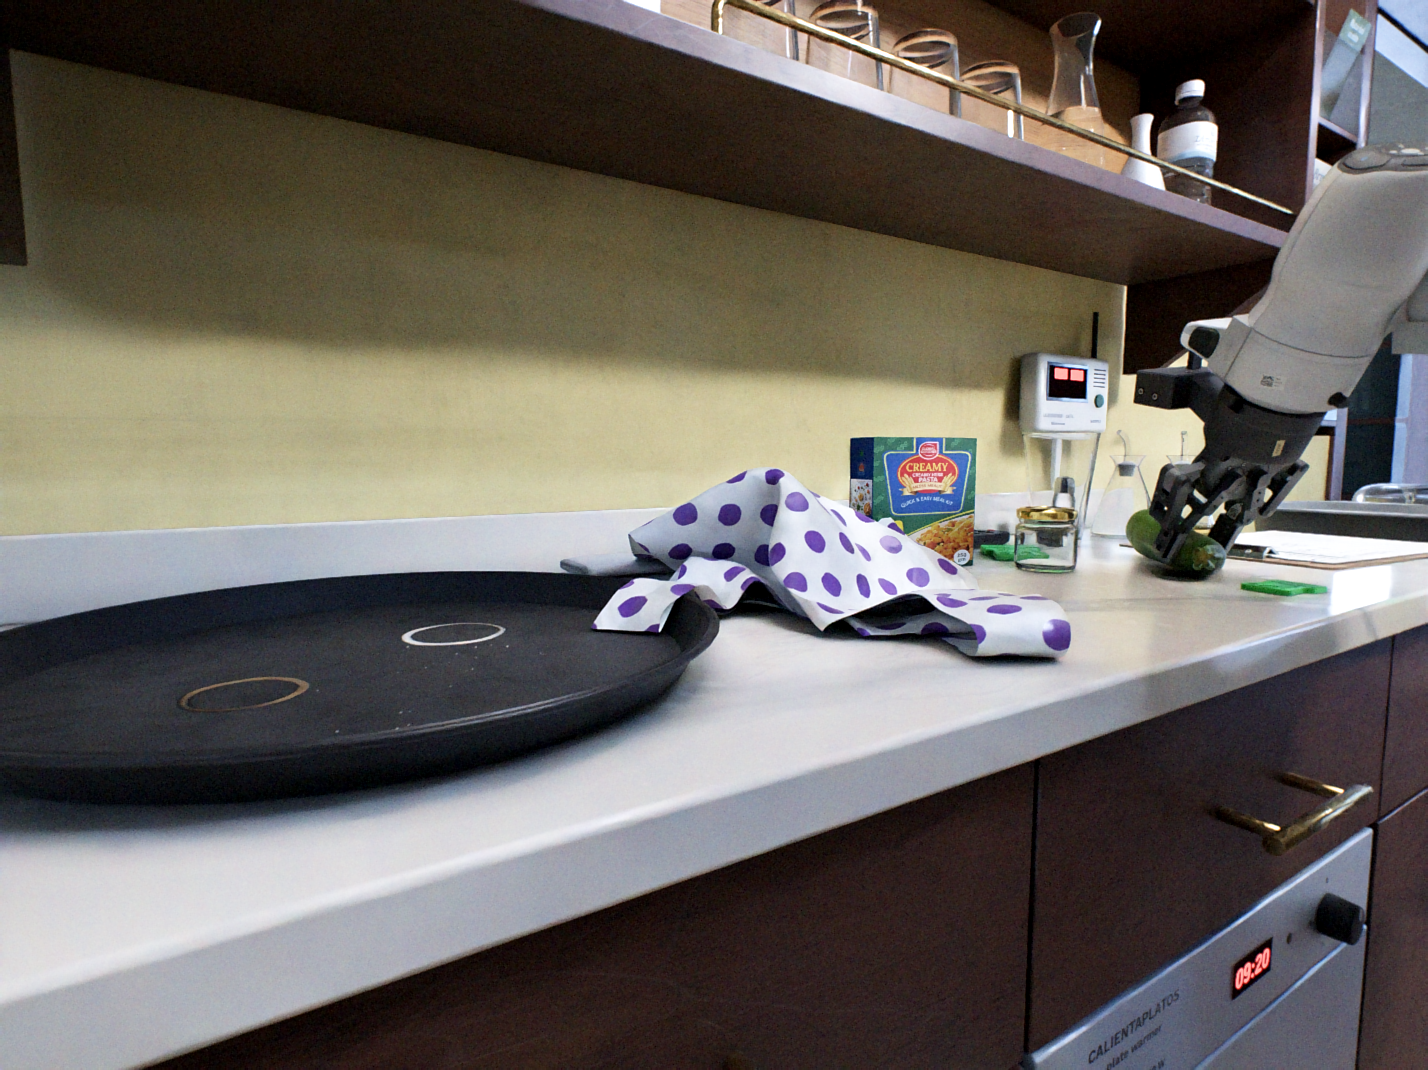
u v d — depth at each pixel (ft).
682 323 2.611
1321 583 2.172
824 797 0.924
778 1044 0.977
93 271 1.768
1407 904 2.408
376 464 2.127
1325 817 1.544
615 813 0.783
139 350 1.825
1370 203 1.652
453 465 2.239
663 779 0.864
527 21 1.528
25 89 1.682
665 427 2.608
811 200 2.601
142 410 1.838
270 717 1.035
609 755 0.933
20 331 1.709
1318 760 1.859
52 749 0.923
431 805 0.800
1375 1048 2.270
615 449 2.514
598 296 2.439
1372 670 2.007
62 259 1.738
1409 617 1.993
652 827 0.795
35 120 1.695
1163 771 1.455
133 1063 0.568
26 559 1.671
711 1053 0.920
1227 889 1.645
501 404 2.300
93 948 0.568
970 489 2.500
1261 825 1.517
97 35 1.575
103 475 1.808
